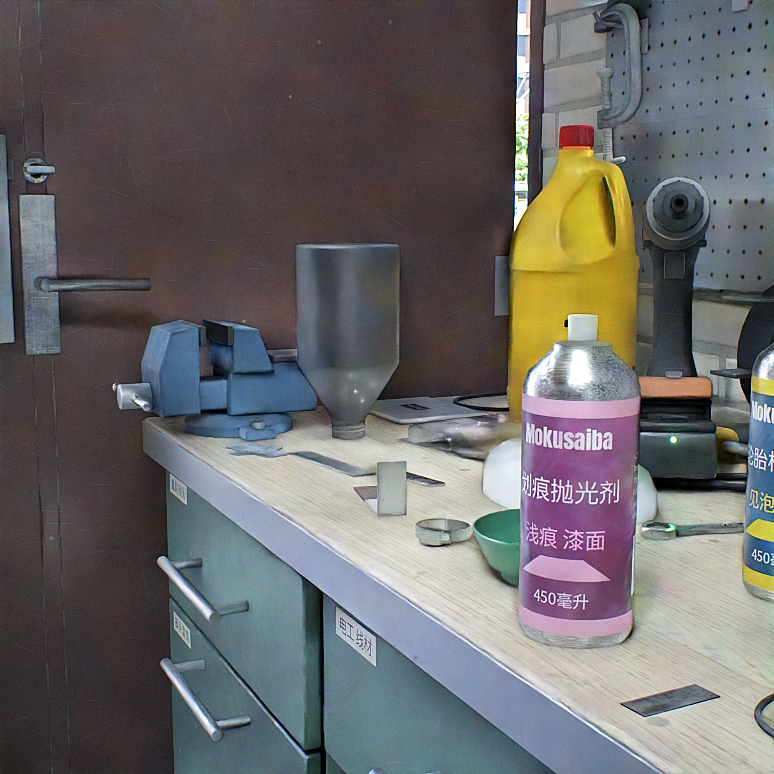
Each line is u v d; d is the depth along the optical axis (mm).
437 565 807
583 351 639
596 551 639
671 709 567
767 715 561
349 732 887
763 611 711
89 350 1498
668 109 1407
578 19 1609
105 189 1480
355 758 879
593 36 1580
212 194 1544
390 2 1623
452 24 1671
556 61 1667
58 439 1495
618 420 632
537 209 1323
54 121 1441
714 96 1332
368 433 1308
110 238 1491
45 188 1447
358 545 856
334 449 1217
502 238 1756
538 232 1307
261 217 1579
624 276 1308
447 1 1663
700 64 1350
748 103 1282
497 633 673
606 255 1301
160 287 1529
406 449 1217
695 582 769
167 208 1519
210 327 1328
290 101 1576
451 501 991
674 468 1013
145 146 1496
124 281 1441
